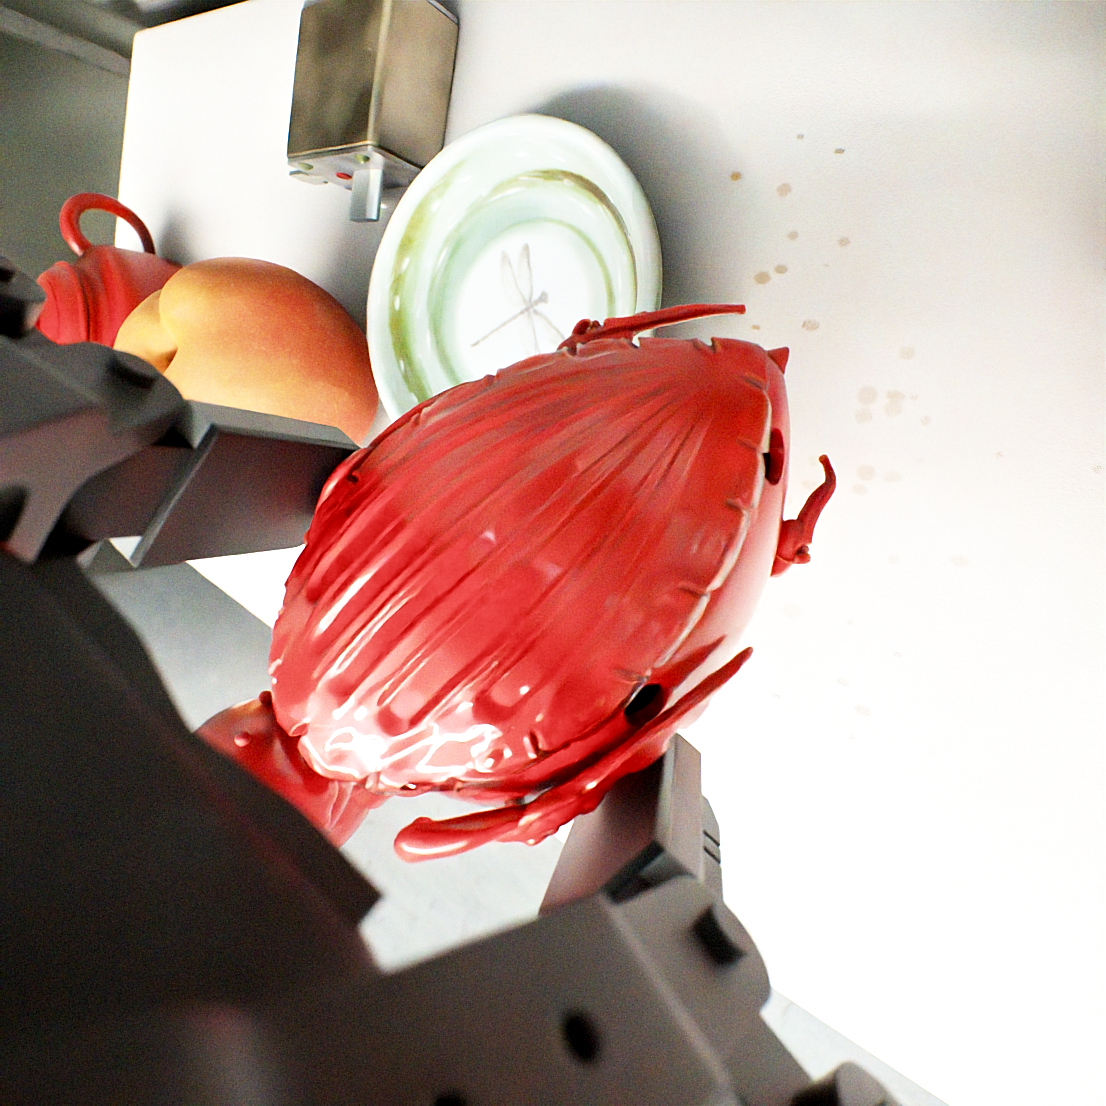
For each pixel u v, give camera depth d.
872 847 0.142
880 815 0.141
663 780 0.074
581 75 0.161
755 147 0.139
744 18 0.135
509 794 0.082
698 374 0.079
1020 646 0.121
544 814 0.075
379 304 0.185
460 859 1.516
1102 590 0.112
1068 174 0.107
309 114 0.183
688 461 0.073
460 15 0.181
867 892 0.144
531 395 0.078
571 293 0.162
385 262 0.181
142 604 1.002
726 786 0.162
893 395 0.129
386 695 0.074
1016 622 0.121
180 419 0.072
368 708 0.075
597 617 0.070
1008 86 0.110
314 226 0.231
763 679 0.153
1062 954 0.121
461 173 0.166
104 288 0.251
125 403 0.058
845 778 0.144
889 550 0.134
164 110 0.287
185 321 0.165
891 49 0.120
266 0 0.233
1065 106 0.105
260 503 0.088
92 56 1.289
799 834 0.152
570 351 0.086
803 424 0.141
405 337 0.189
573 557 0.070
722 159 0.143
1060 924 0.121
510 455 0.074
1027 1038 0.126
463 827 0.074
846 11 0.124
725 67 0.140
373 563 0.076
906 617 0.133
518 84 0.172
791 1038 1.067
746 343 0.082
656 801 0.069
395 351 0.189
